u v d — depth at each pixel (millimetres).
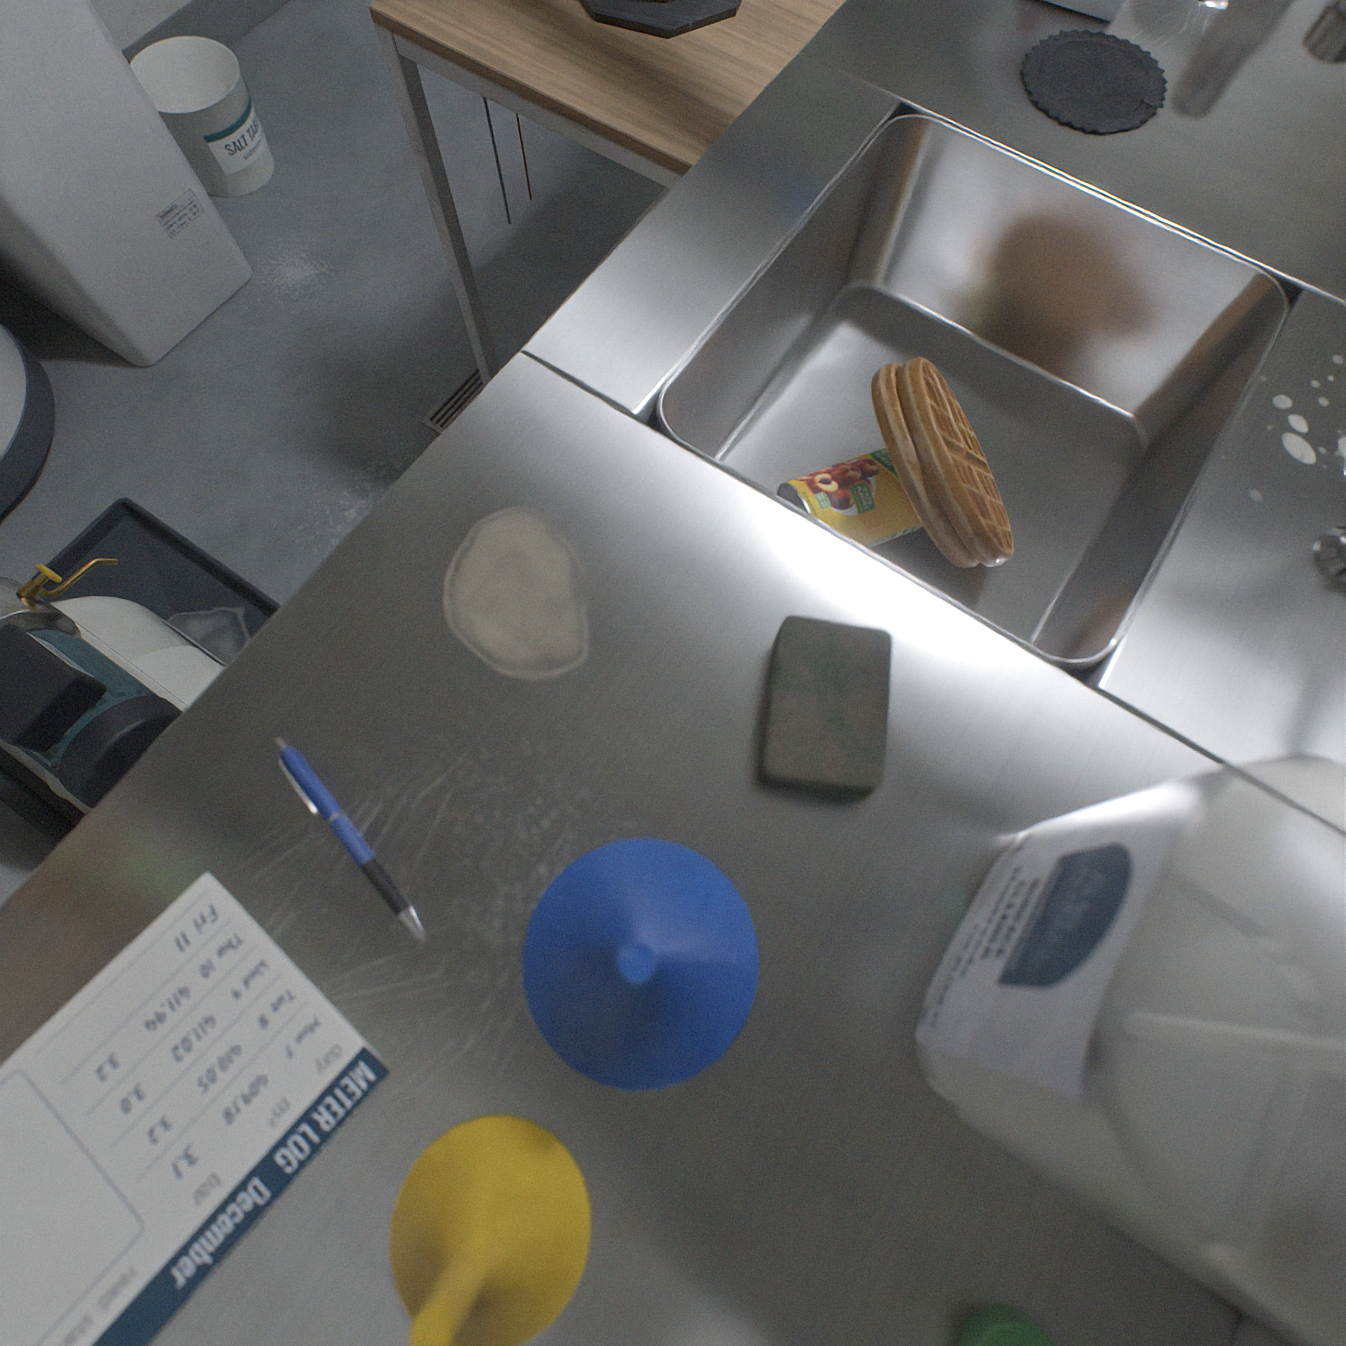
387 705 463
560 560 496
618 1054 383
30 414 1479
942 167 662
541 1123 393
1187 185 616
